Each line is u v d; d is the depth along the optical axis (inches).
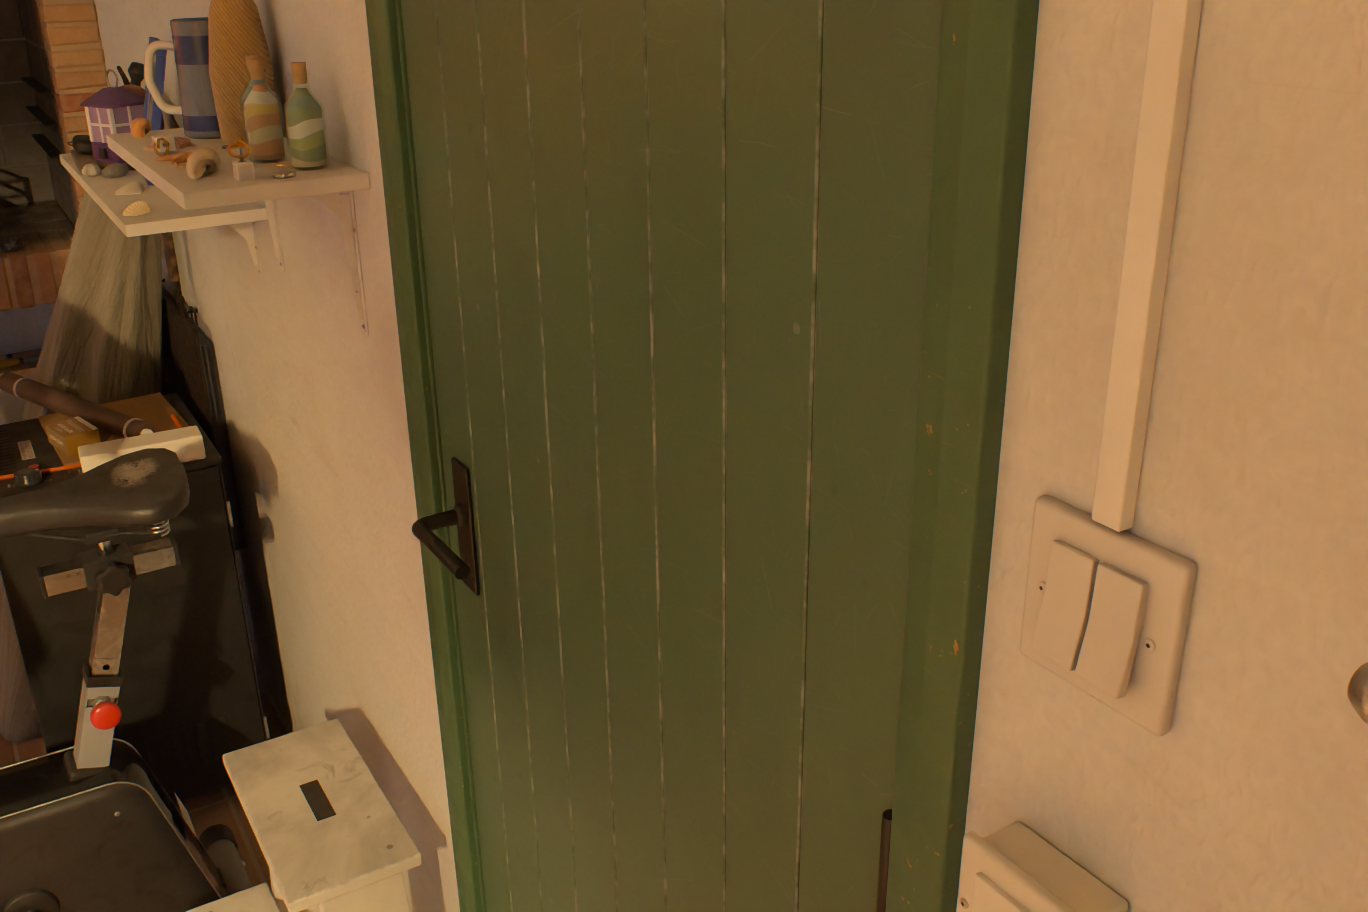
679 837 40.26
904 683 27.06
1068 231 21.03
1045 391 22.27
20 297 117.05
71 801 72.65
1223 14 17.70
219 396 97.62
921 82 23.43
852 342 26.96
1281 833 19.79
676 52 30.57
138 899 76.25
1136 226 19.33
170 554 73.49
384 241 53.59
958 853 27.14
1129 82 19.33
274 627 99.51
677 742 38.87
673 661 37.90
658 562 37.49
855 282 26.43
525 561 47.11
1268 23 17.14
